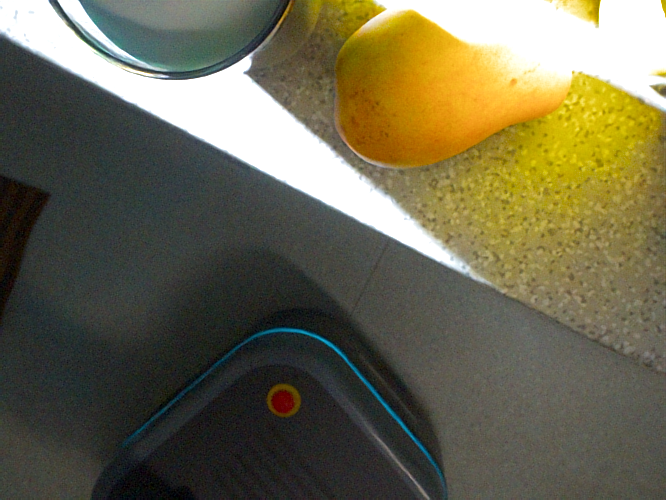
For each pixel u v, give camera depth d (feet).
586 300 1.339
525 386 4.404
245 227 4.417
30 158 4.478
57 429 4.753
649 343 1.340
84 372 4.673
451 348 4.412
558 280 1.338
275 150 1.350
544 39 1.141
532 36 1.132
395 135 1.134
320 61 1.316
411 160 1.173
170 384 4.631
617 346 1.347
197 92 1.347
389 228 1.353
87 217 4.505
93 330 4.622
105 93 1.742
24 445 4.792
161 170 4.411
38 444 4.782
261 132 1.347
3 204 4.513
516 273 1.343
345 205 1.354
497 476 4.513
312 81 1.323
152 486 3.841
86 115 4.401
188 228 4.453
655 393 4.334
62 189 4.491
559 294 1.342
